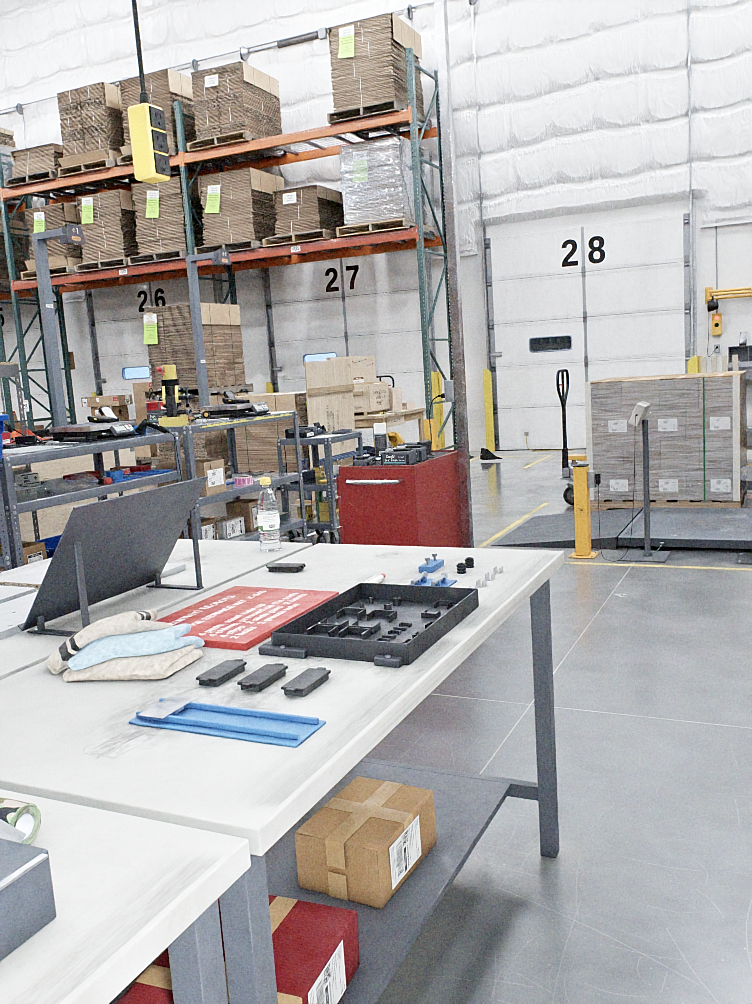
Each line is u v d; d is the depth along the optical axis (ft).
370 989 5.576
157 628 5.495
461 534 15.716
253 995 3.594
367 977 5.687
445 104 14.387
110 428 16.328
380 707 4.482
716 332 38.188
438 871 6.816
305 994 5.027
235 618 6.106
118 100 44.926
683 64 37.079
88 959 2.669
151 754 4.099
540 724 7.898
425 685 4.866
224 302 45.629
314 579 7.297
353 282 45.015
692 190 37.625
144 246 44.353
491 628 5.912
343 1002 5.477
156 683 5.050
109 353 52.369
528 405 42.239
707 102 36.887
